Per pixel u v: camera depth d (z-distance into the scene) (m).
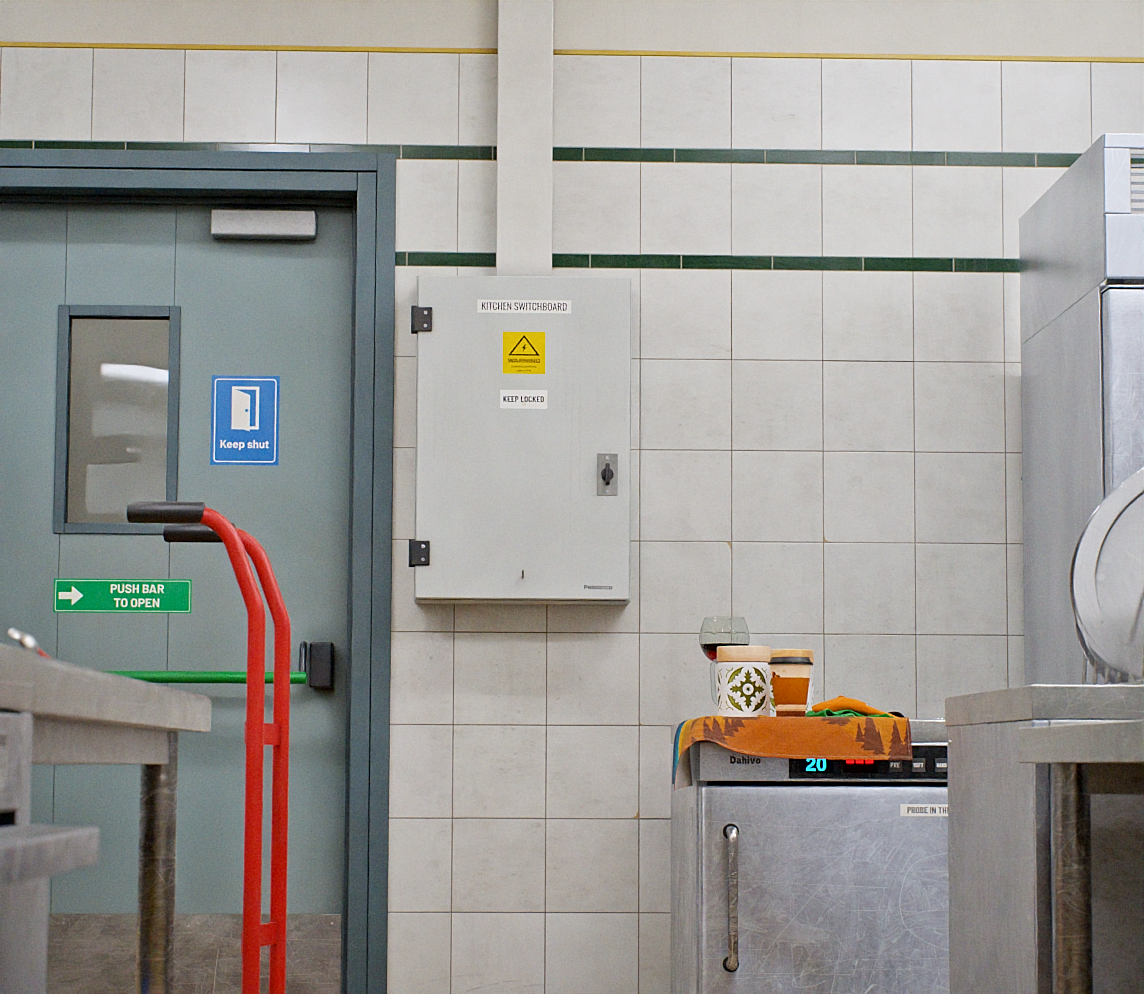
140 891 2.940
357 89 6.034
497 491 5.818
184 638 6.006
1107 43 6.118
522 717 5.911
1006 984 3.308
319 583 6.030
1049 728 2.969
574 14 6.078
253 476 6.048
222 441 6.052
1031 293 5.862
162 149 6.004
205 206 6.104
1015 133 6.082
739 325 6.014
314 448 6.059
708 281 6.022
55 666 1.923
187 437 6.051
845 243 6.042
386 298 5.983
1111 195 5.174
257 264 6.095
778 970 5.009
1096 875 3.147
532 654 5.925
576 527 5.817
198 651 6.005
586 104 6.050
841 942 5.015
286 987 5.939
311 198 6.085
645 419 5.985
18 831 1.626
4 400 6.043
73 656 5.993
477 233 6.012
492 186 6.024
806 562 5.968
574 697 5.919
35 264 6.076
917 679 5.952
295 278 6.095
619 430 5.841
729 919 4.960
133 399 7.851
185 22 6.042
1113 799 3.157
